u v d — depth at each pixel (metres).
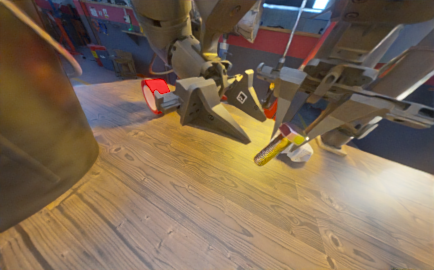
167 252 0.133
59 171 0.146
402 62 0.229
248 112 0.173
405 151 1.301
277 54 1.588
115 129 0.279
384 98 0.103
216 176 0.224
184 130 0.324
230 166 0.250
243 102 0.172
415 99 1.391
